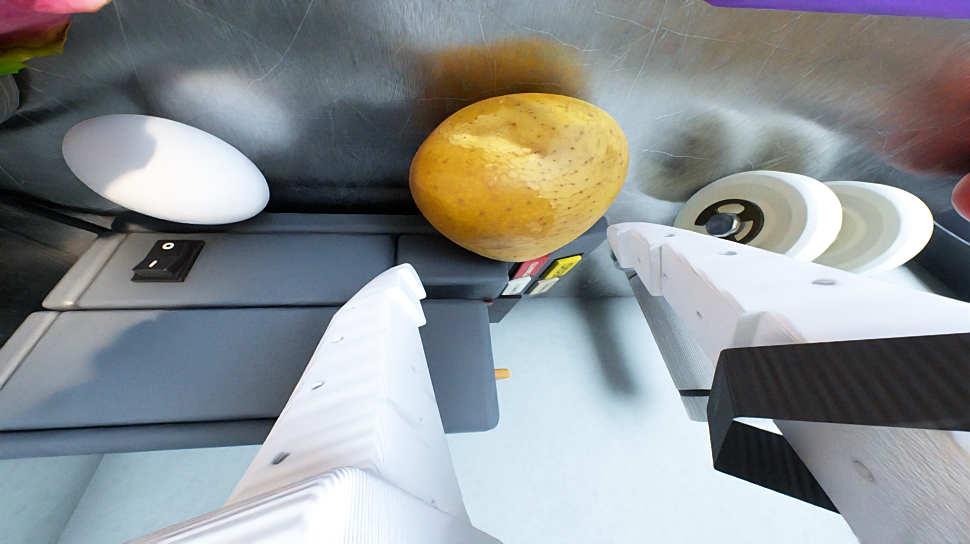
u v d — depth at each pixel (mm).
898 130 131
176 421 103
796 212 122
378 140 124
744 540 244
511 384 300
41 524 204
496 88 105
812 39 94
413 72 99
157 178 94
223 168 105
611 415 291
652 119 120
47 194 147
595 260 251
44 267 190
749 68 102
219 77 98
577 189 90
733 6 77
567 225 101
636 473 265
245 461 247
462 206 87
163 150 93
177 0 79
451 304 136
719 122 123
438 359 121
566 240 114
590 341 334
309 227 156
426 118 115
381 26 86
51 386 105
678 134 128
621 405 297
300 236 151
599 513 247
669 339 247
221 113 110
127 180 92
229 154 109
